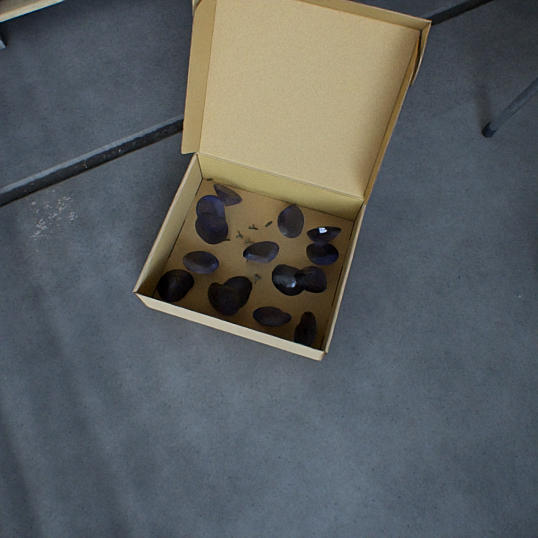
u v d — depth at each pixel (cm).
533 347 86.5
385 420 81.0
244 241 92.3
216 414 80.6
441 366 84.8
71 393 81.3
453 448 79.6
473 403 82.5
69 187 96.6
